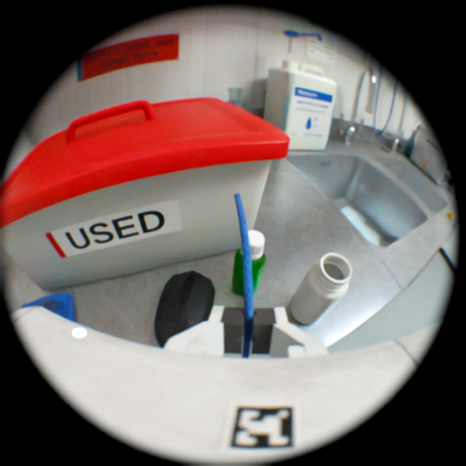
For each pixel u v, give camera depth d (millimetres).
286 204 388
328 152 613
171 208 210
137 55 357
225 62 459
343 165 659
